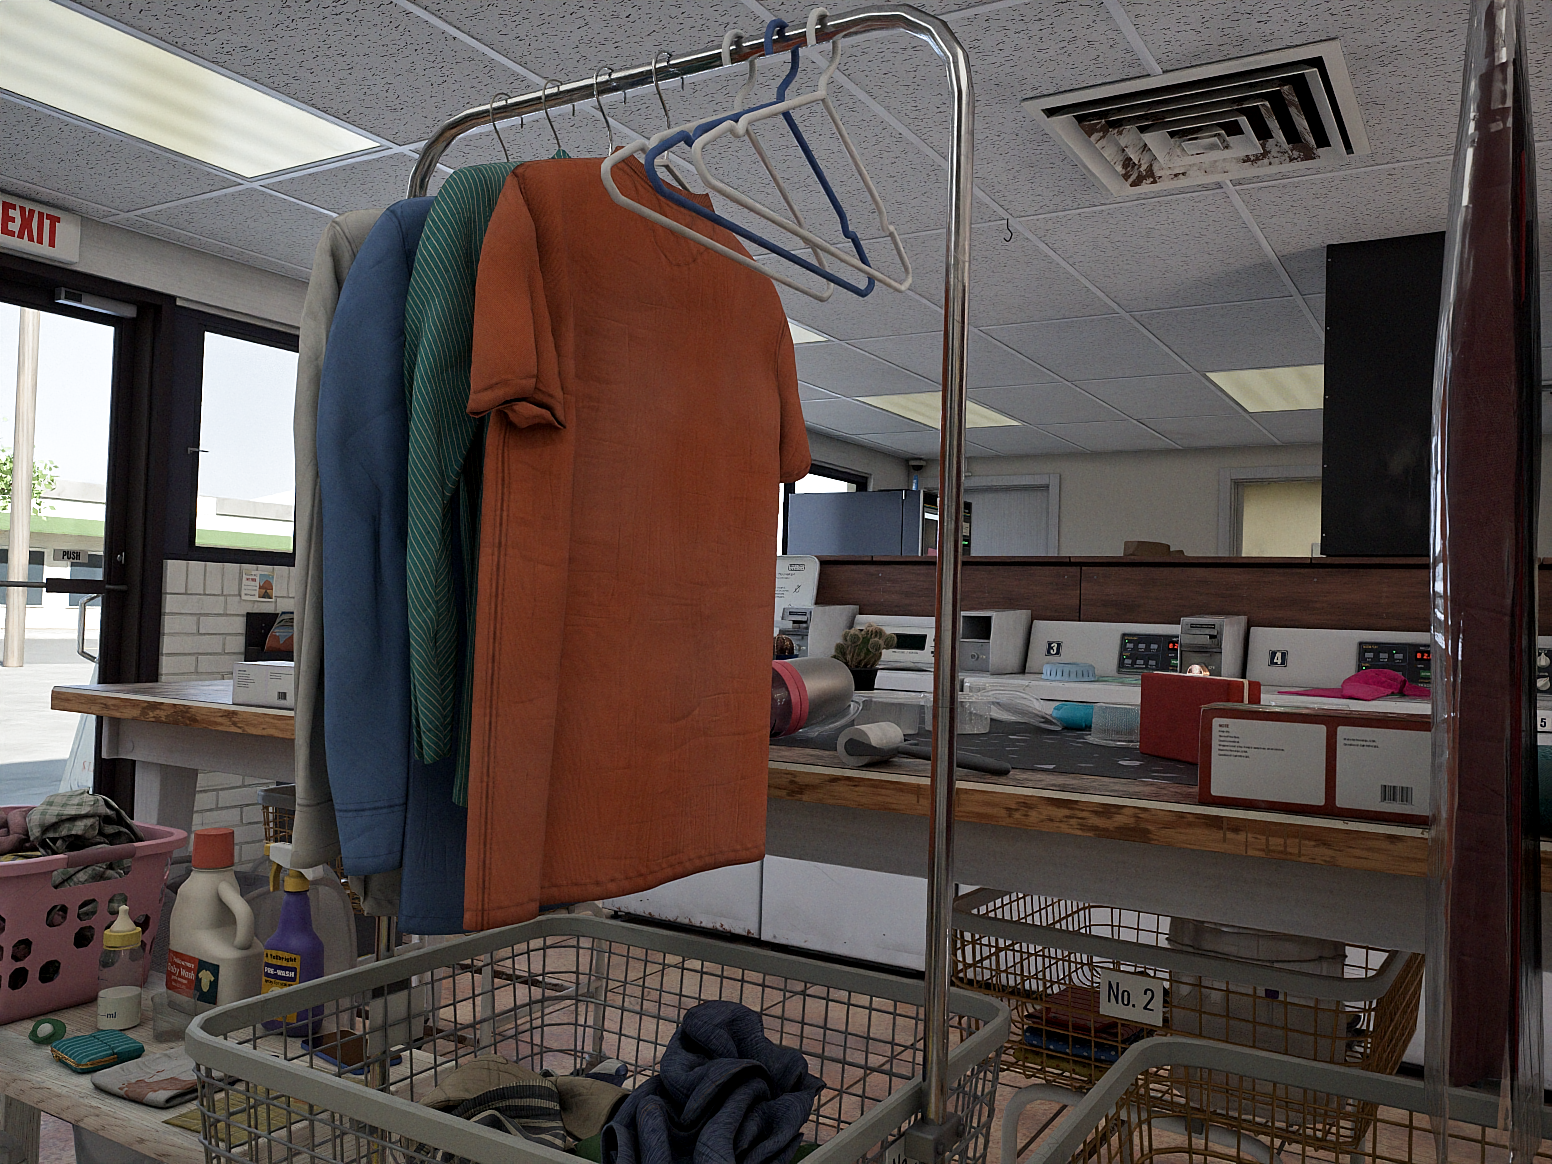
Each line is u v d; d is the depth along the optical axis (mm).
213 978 1784
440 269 1069
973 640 3927
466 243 1101
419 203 1141
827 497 7433
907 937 3679
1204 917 1359
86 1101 1503
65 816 1860
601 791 1156
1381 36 2440
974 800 1385
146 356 4134
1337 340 3724
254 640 4388
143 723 2389
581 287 1128
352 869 1100
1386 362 3653
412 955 1406
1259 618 3836
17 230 3651
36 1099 1557
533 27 2515
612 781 1165
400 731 1121
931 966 1048
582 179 1111
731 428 1342
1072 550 8476
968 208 1065
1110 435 7608
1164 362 5505
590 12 2443
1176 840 1269
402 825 1123
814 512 7475
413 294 1068
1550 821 1131
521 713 1052
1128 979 1568
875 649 2340
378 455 1106
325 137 3154
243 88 2867
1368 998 1429
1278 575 3813
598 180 1129
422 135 3118
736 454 1351
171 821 2443
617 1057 1553
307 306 1143
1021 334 5057
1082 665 3604
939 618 1057
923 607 4426
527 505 1061
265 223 3883
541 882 1121
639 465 1191
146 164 3384
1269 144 2958
